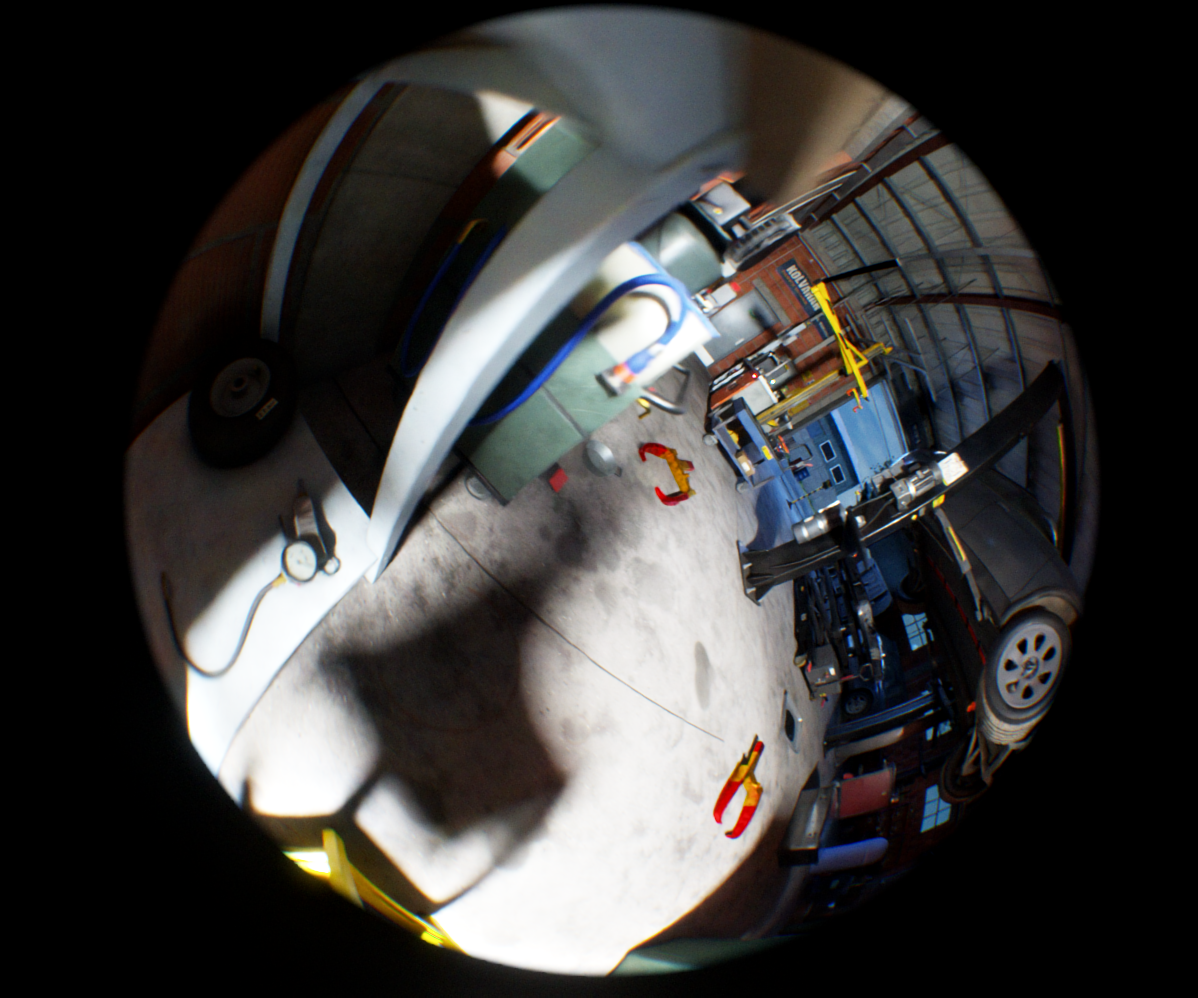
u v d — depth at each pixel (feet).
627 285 1.172
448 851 0.777
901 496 4.425
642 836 1.797
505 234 1.108
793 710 6.066
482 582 2.432
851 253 11.844
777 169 0.215
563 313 1.495
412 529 2.155
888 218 6.241
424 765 1.232
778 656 6.741
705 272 2.764
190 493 0.385
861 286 12.994
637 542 4.398
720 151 0.218
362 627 1.499
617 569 3.810
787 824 3.356
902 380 13.977
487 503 2.853
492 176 1.363
